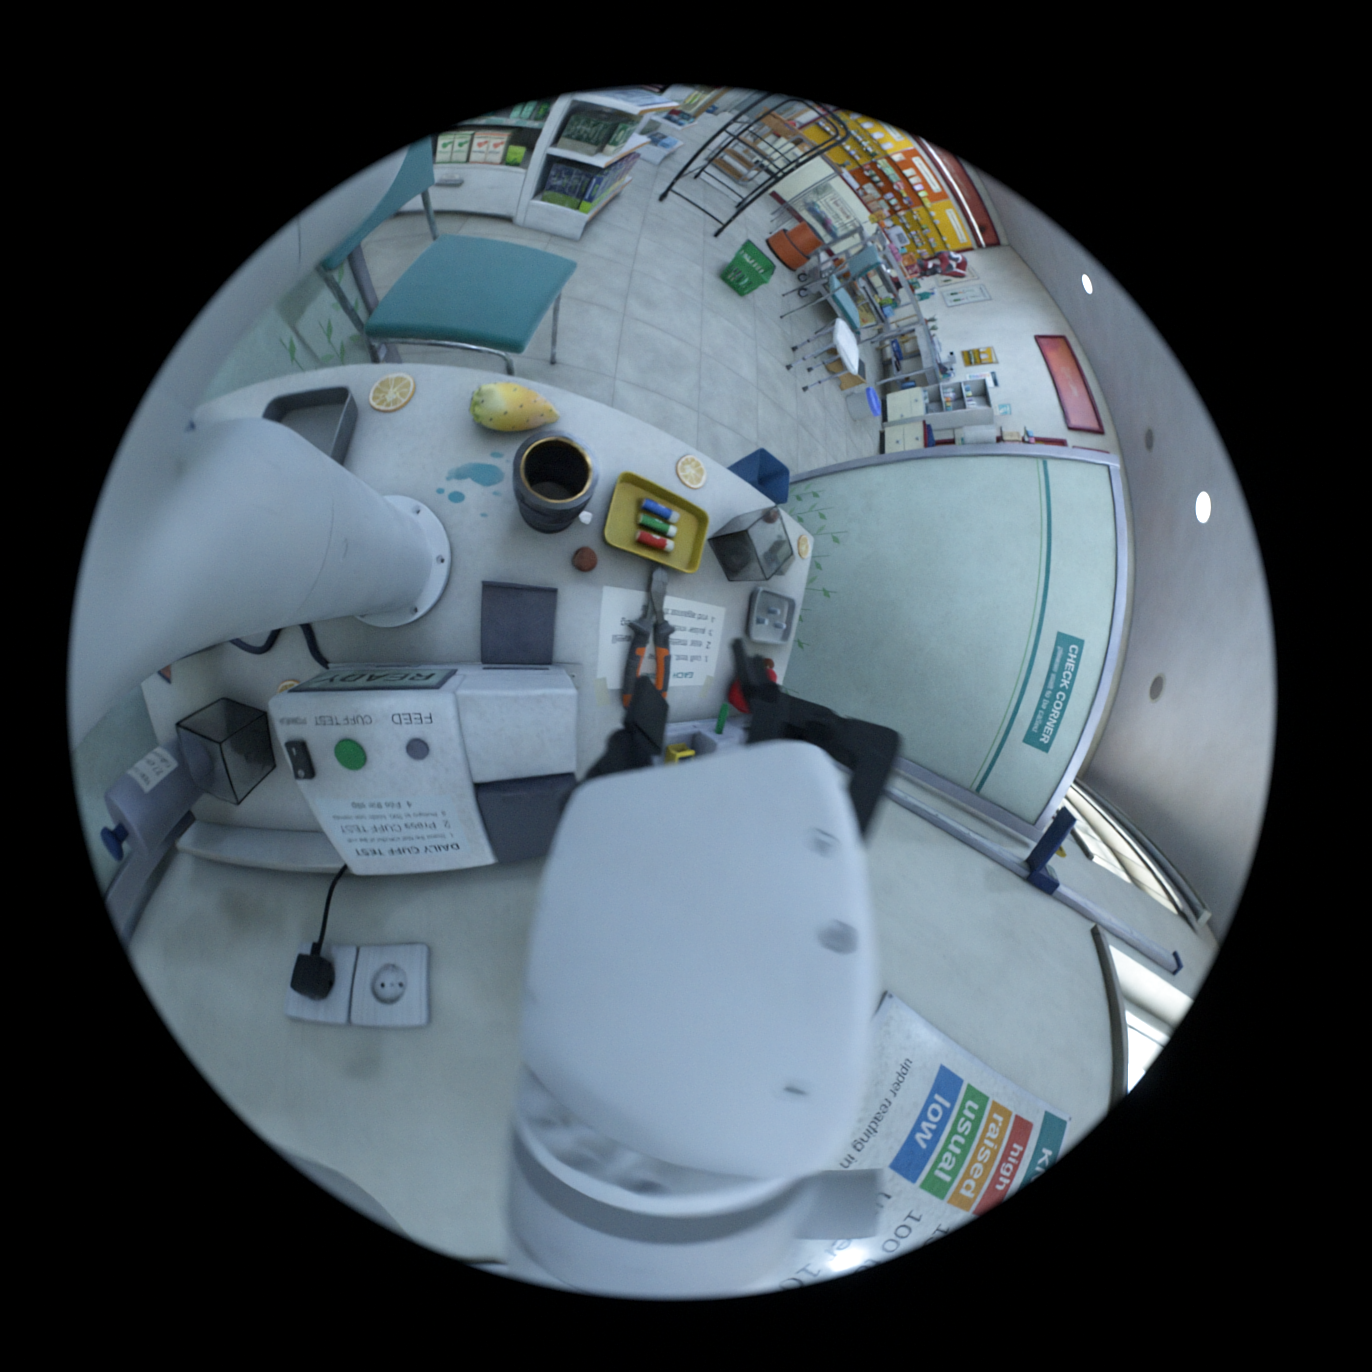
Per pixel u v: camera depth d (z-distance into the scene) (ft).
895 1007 0.328
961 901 0.672
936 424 3.995
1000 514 1.001
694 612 1.120
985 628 1.379
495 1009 0.326
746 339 2.279
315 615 0.183
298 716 0.225
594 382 1.885
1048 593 0.788
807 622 3.191
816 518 2.854
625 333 1.623
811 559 3.029
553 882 0.203
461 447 0.434
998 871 0.757
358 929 0.299
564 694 0.616
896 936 0.618
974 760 1.480
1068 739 0.687
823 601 2.954
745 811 0.174
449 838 0.515
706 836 0.171
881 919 0.719
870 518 2.225
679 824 0.190
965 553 1.420
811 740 0.250
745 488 1.016
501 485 0.554
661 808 0.212
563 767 0.682
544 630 0.774
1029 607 0.975
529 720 0.585
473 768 0.534
